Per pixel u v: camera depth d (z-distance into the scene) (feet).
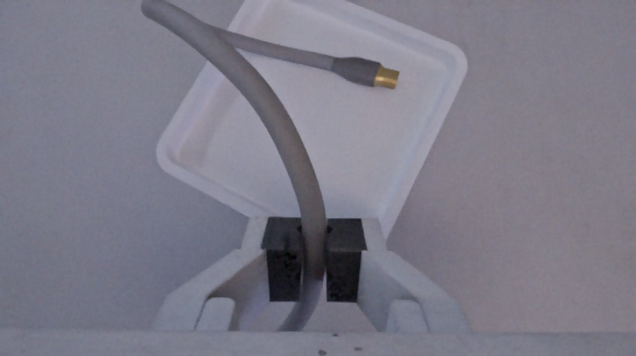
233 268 0.251
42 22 0.898
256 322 0.711
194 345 0.165
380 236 0.294
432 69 0.562
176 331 0.175
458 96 0.773
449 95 0.524
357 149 0.543
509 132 0.749
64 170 0.810
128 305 0.737
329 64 0.544
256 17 0.601
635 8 0.783
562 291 0.679
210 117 0.574
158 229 0.765
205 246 0.750
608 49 0.768
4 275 0.771
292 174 0.278
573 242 0.695
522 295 0.683
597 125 0.737
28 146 0.830
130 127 0.819
